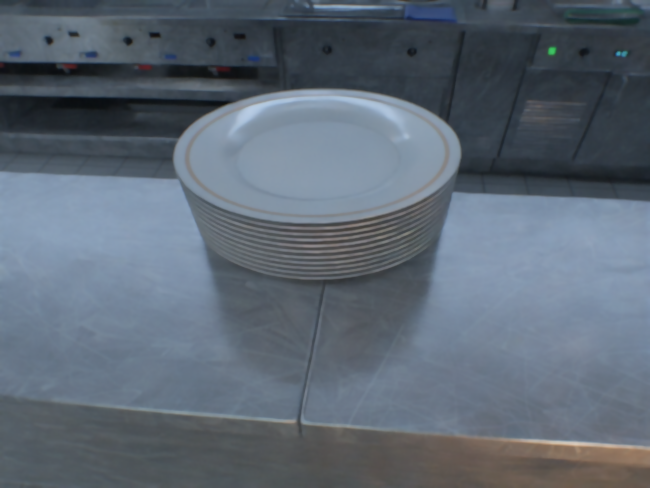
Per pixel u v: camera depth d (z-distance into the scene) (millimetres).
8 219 585
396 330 463
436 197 467
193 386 423
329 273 489
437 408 406
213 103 2940
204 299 493
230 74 3088
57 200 610
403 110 559
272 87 2513
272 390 419
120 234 564
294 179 489
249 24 2084
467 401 410
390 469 937
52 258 537
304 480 1059
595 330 461
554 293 494
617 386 418
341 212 432
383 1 2192
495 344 451
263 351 448
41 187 630
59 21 2141
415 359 440
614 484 900
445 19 1994
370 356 443
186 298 494
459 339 455
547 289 498
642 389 416
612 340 452
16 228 573
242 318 475
